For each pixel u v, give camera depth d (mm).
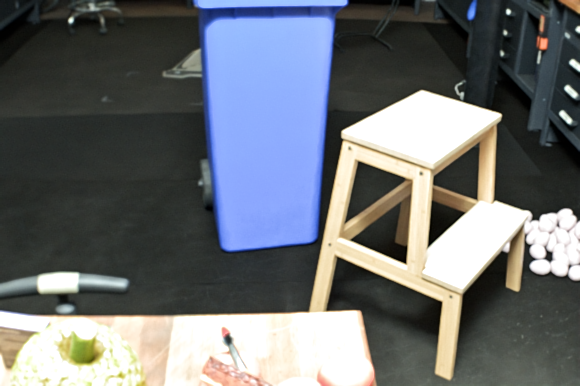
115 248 2311
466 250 1989
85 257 2235
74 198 2573
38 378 540
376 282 2343
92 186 2676
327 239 2011
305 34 2049
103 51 4256
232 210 2283
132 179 2766
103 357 583
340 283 2312
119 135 3129
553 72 3413
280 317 868
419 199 1804
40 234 2314
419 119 1990
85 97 3514
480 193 2264
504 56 4053
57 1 4998
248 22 1956
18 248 2215
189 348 790
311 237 2476
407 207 2467
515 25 3932
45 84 3637
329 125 3502
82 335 561
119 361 592
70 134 3080
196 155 3030
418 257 1866
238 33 1962
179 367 758
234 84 2045
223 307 2114
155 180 2788
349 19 5545
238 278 2262
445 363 1940
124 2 5529
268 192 2302
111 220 2469
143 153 2988
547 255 2626
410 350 2048
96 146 2997
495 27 3203
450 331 1893
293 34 2034
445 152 1803
